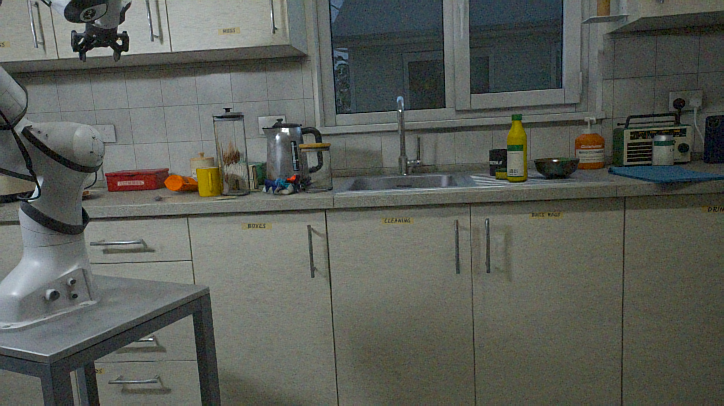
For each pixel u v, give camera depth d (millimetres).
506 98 2188
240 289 1734
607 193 1559
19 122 1071
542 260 1630
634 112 2078
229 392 1797
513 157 1720
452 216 1633
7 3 1920
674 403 1666
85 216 1171
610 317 1640
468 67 2181
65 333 988
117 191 2123
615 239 1600
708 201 1559
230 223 1700
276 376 1773
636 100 2070
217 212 1675
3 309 1033
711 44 2016
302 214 1674
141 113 2254
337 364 1746
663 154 1839
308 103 2184
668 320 1626
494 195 1589
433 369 1719
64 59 1956
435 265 1663
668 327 1629
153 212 1694
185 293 1185
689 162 2021
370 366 1737
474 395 1721
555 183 1628
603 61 2058
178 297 1159
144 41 1899
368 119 2274
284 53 2061
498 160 1926
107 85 2247
